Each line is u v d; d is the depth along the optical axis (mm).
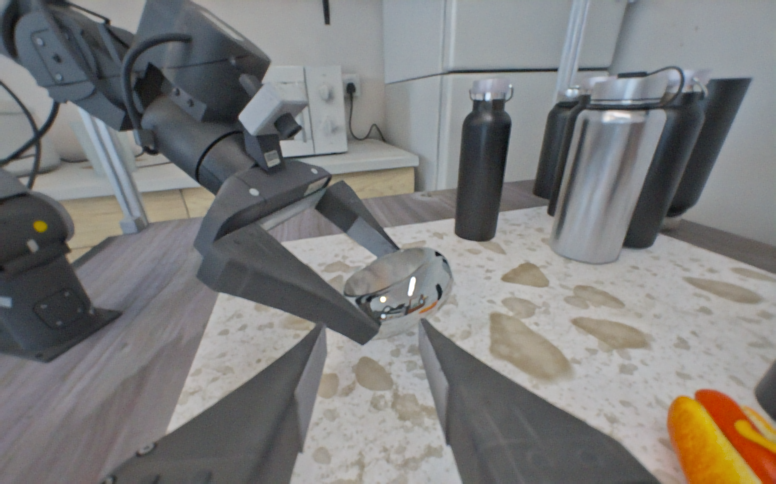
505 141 439
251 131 204
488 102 423
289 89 205
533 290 375
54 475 206
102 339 326
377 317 195
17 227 277
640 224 448
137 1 1032
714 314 324
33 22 188
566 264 429
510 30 788
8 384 277
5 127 818
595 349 286
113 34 201
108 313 360
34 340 304
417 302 194
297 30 1189
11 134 830
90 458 215
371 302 199
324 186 295
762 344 284
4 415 248
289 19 1167
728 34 704
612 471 68
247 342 311
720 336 295
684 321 316
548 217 592
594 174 382
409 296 194
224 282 165
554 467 70
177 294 399
